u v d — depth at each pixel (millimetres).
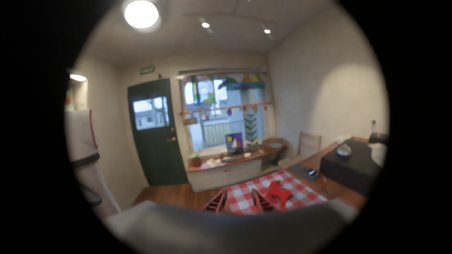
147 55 1338
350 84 663
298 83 1395
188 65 1685
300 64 1265
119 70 1310
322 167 418
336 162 340
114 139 1159
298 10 731
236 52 1855
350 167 267
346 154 332
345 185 273
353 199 195
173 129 1697
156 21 759
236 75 1801
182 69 1656
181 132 1728
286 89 1679
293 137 1669
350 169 265
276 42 1510
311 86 1180
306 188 373
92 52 648
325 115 1041
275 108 2080
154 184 1663
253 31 1233
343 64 679
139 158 1580
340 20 499
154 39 1040
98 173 148
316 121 1188
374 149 261
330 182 344
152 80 1562
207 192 1554
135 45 997
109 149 1013
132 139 1524
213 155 1877
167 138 1692
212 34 1241
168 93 1648
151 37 981
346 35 522
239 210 348
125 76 1419
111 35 627
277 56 1691
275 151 1723
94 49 638
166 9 651
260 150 1849
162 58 1566
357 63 528
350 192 232
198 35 1212
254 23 1060
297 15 815
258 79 1896
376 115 440
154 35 966
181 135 1731
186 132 1839
